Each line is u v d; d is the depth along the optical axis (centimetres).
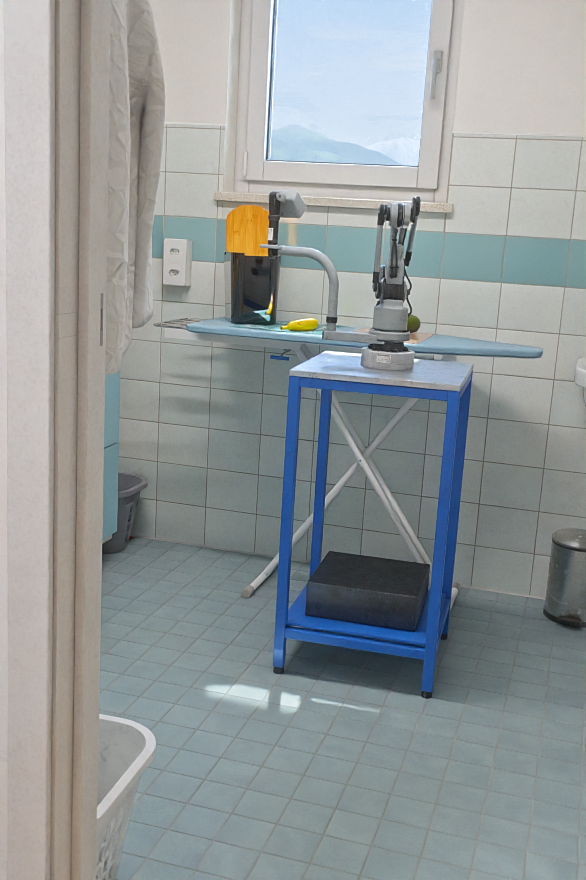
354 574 285.8
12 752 133.9
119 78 163.7
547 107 317.1
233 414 366.8
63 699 133.8
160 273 364.5
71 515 129.8
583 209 319.1
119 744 192.4
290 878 192.5
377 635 269.9
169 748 236.2
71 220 121.2
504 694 274.0
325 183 349.8
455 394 250.4
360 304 345.5
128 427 380.1
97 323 127.4
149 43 171.7
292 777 227.0
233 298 324.8
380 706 262.6
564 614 324.0
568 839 210.2
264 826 208.3
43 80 114.5
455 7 328.7
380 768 232.9
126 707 254.4
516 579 348.1
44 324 120.4
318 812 214.2
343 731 248.7
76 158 120.7
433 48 331.1
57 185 117.9
